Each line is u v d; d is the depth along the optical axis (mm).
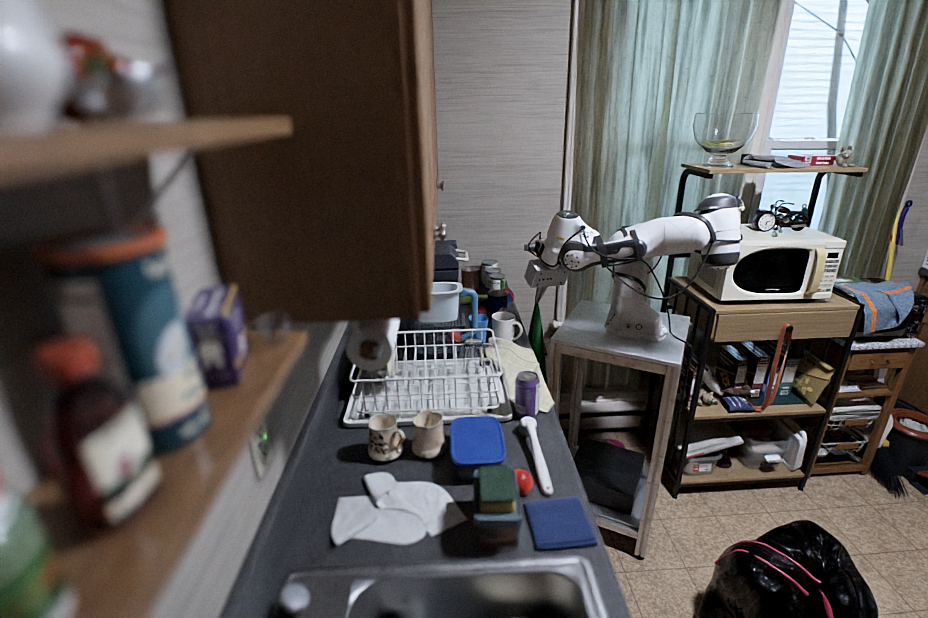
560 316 2406
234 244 714
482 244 2273
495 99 2029
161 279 392
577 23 1908
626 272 1699
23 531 253
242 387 525
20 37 223
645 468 2187
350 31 613
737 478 2186
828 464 2308
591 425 2608
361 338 882
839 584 1455
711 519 2091
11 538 245
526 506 987
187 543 349
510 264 2317
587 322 1863
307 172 679
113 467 327
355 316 768
